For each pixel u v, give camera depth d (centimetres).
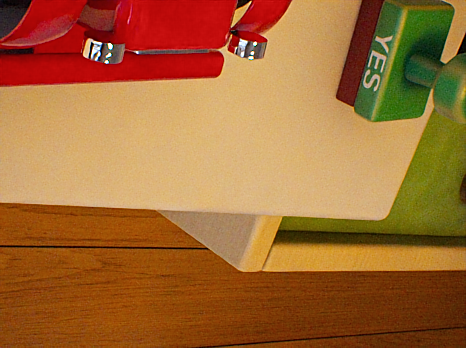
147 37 27.3
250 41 29.4
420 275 164.6
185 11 27.7
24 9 30.8
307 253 59.9
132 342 127.0
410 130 46.2
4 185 33.0
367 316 159.4
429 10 39.7
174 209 38.7
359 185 45.4
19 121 32.4
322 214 44.6
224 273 132.9
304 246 59.6
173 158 37.4
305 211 43.7
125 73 31.0
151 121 35.9
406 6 38.9
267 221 56.3
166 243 123.6
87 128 34.2
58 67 29.3
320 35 39.7
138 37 27.1
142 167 36.6
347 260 62.8
